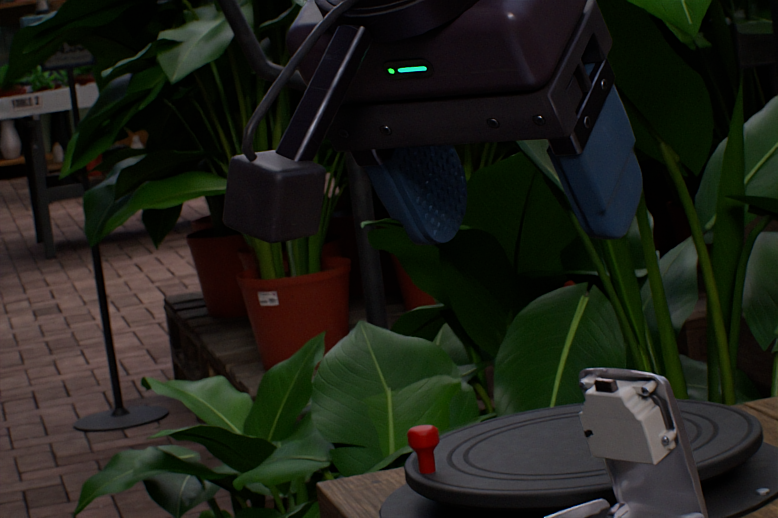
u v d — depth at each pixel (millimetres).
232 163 658
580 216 735
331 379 2093
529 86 687
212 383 2984
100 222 5306
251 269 4913
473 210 2434
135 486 5091
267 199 650
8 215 12250
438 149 779
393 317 5332
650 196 5806
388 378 2097
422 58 695
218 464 5220
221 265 5620
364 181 3253
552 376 2078
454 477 1433
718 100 4992
